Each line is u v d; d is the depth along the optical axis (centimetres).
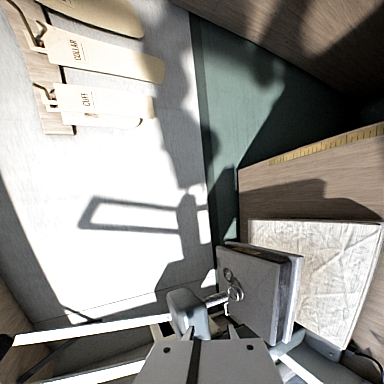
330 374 38.9
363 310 34.0
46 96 28.9
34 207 35.8
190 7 33.3
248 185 53.9
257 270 27.4
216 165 54.1
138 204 46.9
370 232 24.0
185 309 24.3
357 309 28.7
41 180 34.8
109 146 39.0
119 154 40.7
